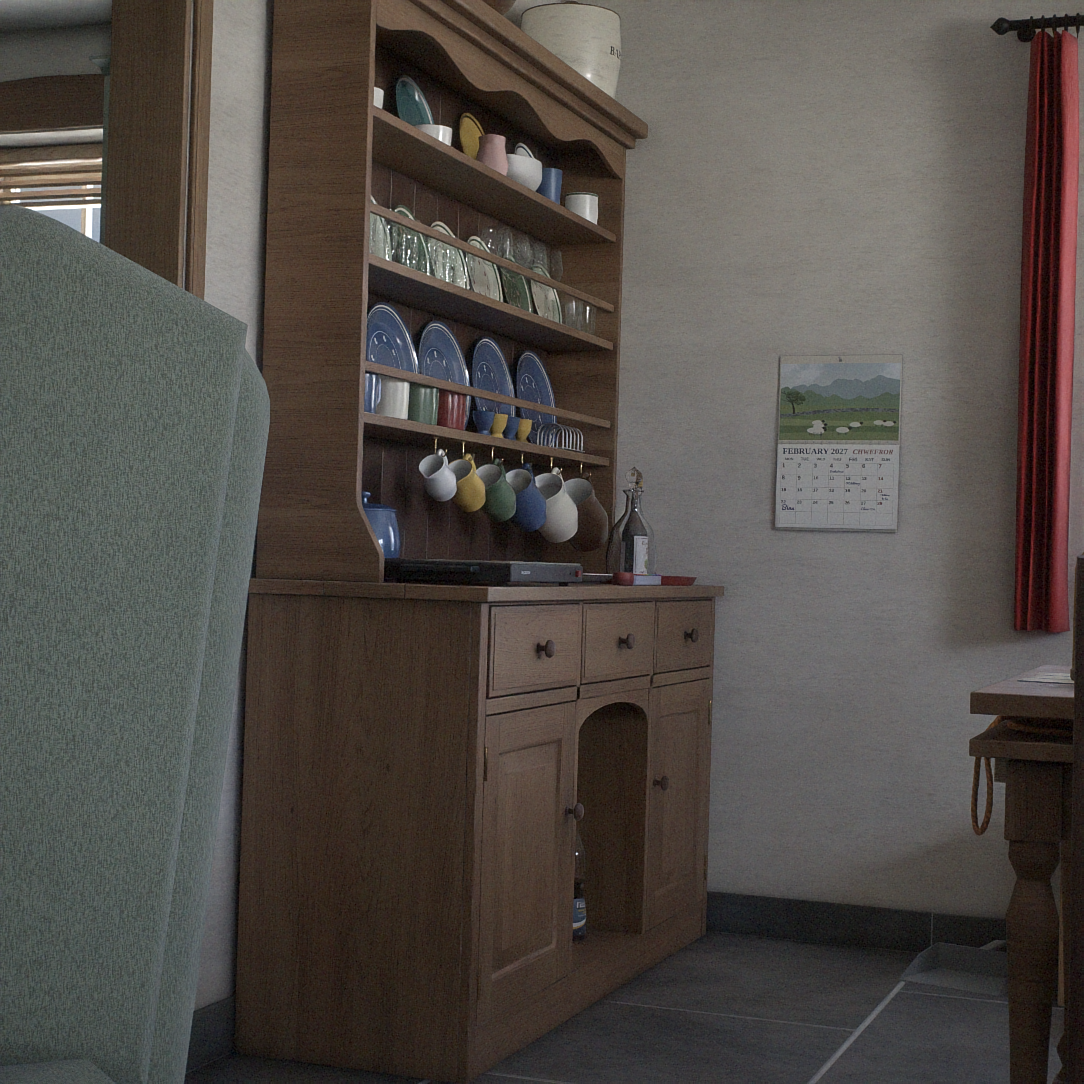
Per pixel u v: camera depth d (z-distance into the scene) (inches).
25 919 39.06
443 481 149.01
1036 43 170.71
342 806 133.10
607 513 187.13
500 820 134.31
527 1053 138.07
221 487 44.55
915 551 180.05
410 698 131.42
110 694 41.18
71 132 215.75
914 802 179.58
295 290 136.31
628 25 191.39
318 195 135.81
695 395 188.07
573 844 148.17
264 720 135.44
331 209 135.42
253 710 135.77
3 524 38.77
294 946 134.20
